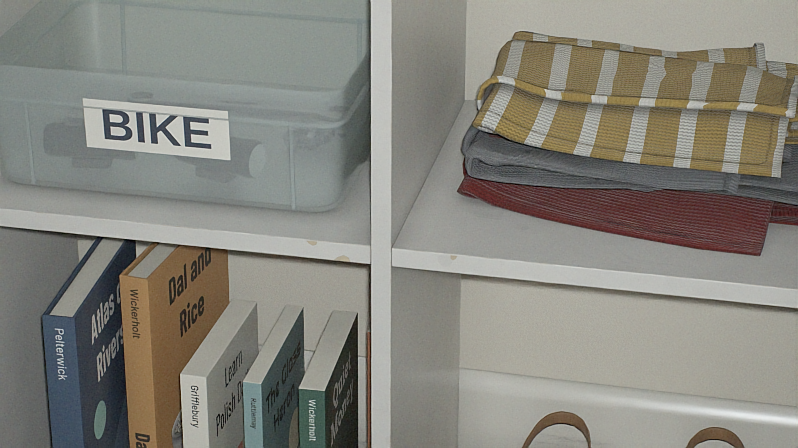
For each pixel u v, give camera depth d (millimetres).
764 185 1453
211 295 1784
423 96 1530
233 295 1863
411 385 1599
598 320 1794
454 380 1805
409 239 1478
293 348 1677
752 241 1469
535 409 1830
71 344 1600
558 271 1445
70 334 1596
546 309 1801
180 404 1752
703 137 1470
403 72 1447
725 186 1447
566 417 1800
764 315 1758
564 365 1821
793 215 1494
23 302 1738
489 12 1694
